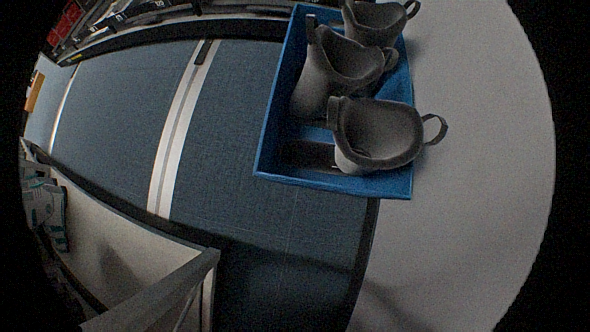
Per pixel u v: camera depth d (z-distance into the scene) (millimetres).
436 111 274
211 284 344
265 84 587
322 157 457
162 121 567
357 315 370
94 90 606
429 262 218
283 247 502
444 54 238
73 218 345
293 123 549
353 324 366
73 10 349
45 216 224
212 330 342
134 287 321
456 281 147
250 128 561
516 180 98
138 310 112
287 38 346
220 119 567
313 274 486
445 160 240
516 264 63
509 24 69
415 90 350
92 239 338
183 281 212
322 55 245
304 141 495
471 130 185
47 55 399
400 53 368
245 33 574
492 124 144
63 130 572
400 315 224
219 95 581
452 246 182
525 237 64
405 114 232
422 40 307
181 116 564
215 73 597
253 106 574
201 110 573
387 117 270
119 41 561
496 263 95
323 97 351
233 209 520
